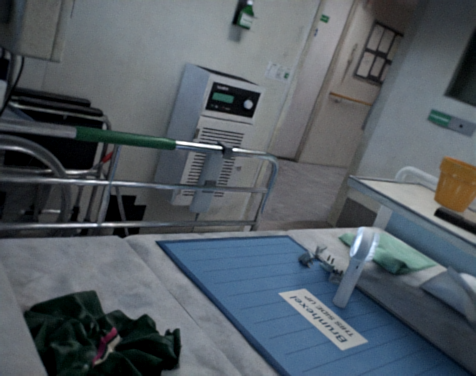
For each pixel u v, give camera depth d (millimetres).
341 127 6008
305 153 5799
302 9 2664
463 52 3126
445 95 3207
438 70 3254
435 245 1815
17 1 1083
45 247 997
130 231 2305
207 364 823
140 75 2239
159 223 1281
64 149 1889
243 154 1351
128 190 2487
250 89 2397
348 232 1657
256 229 1539
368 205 3625
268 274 1213
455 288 1385
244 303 1044
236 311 1004
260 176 3050
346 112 5935
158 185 1220
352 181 1294
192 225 1358
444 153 3205
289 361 902
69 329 683
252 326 971
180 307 969
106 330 792
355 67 5649
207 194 1373
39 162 1850
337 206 3902
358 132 6280
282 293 1144
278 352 917
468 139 3091
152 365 699
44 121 1791
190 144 1224
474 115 3068
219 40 2420
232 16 2405
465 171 1296
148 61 2232
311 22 2743
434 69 3275
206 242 1269
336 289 1262
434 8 3289
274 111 2885
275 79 2762
